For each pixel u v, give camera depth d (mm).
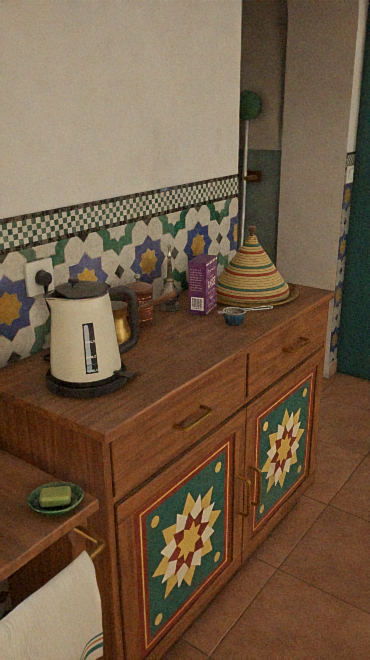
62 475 1250
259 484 1678
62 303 1204
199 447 1426
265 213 3233
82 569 997
